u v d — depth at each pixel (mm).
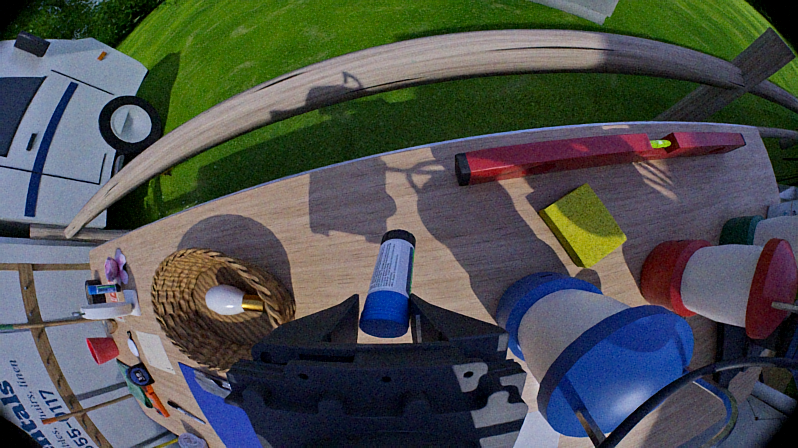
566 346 96
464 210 249
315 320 90
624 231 210
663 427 134
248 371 53
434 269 250
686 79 211
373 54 257
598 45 206
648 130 206
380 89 318
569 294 147
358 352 64
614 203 215
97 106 838
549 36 214
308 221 282
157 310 255
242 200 307
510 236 237
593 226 199
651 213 202
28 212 421
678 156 188
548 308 143
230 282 296
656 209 201
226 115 312
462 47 244
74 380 391
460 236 247
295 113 348
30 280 308
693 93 309
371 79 283
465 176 210
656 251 186
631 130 212
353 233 270
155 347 347
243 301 263
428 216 256
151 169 375
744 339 98
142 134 1315
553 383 78
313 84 287
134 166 366
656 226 199
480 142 251
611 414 54
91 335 692
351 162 280
